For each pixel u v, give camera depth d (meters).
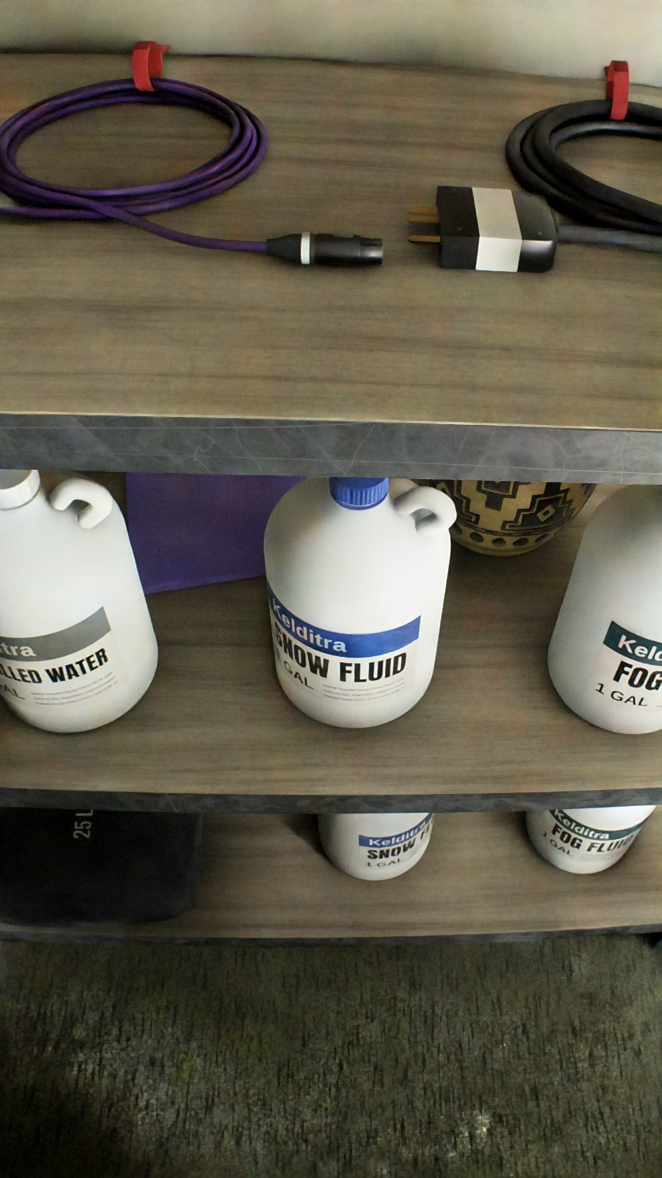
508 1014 1.118
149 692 0.796
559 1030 1.108
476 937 1.089
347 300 0.509
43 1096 0.984
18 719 0.761
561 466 0.471
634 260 0.573
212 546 0.909
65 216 0.540
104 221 0.548
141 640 0.754
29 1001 1.058
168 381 0.446
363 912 1.084
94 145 0.620
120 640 0.715
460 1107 1.032
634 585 0.686
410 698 0.791
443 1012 1.112
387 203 0.593
